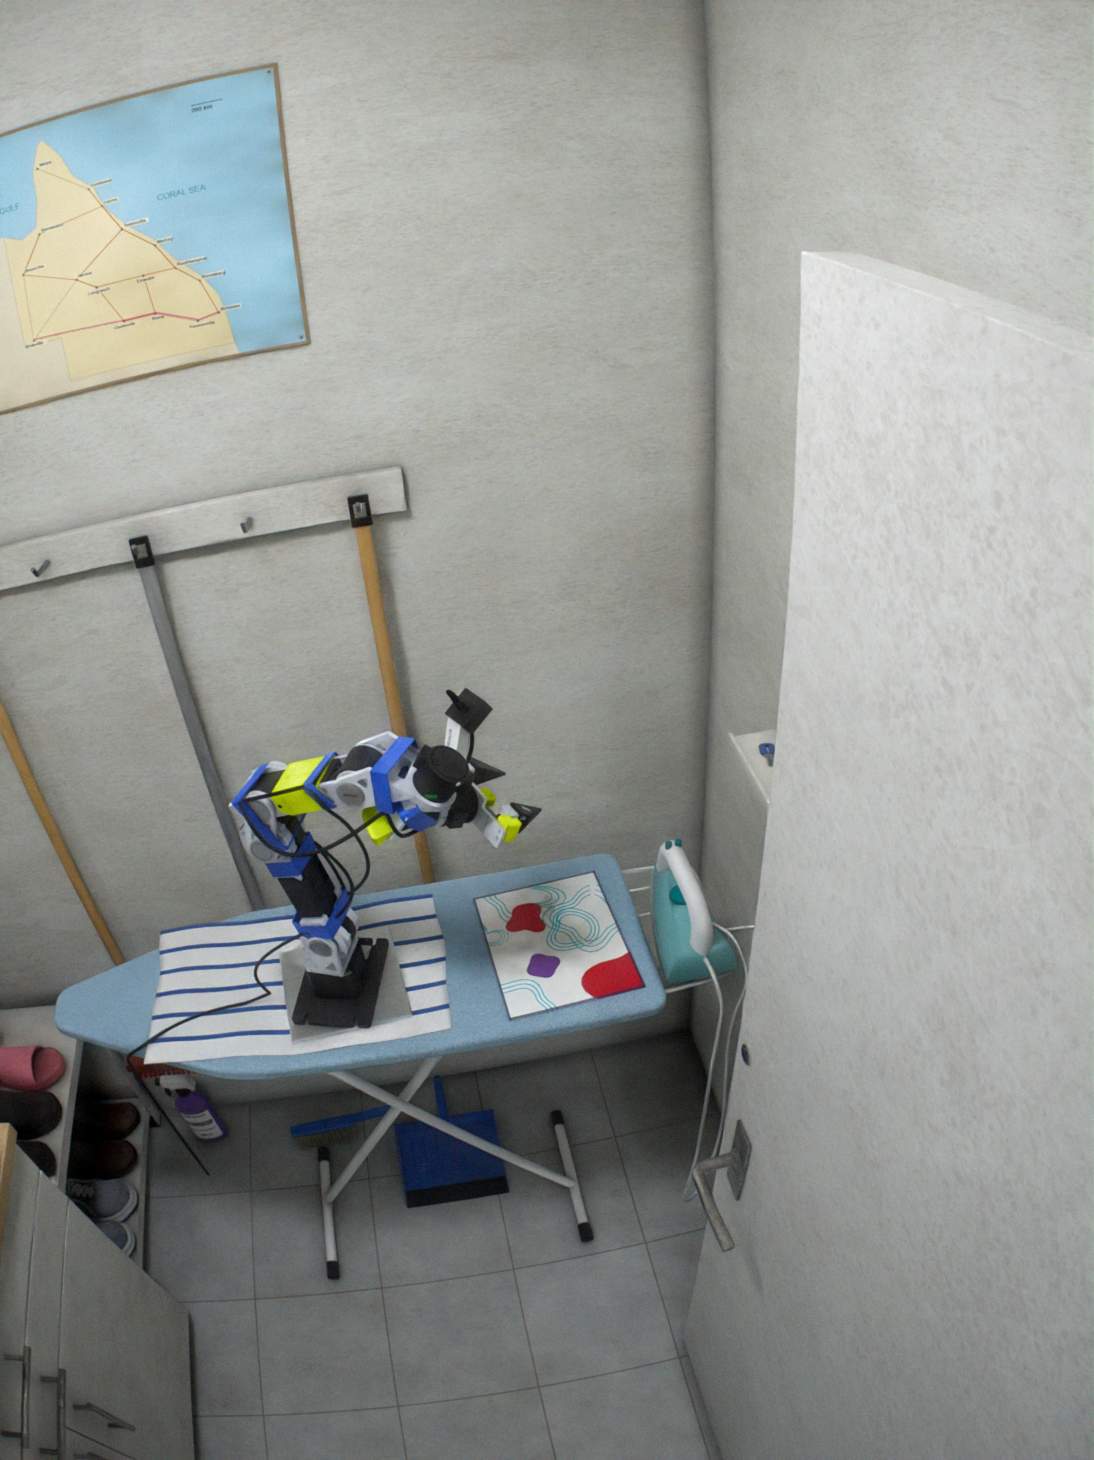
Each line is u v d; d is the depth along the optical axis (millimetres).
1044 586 371
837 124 837
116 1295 1370
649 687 1724
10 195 1009
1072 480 336
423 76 1059
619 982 1436
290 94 1036
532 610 1586
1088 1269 365
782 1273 915
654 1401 1558
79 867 1701
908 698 515
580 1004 1409
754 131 1035
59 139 983
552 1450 1477
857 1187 679
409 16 1001
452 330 1289
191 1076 2132
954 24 587
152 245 1113
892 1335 619
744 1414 1191
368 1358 1658
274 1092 2221
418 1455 1468
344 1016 1383
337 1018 1380
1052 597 367
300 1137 2119
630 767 1823
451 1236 1916
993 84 575
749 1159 997
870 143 789
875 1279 651
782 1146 868
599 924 1539
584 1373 1624
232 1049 1352
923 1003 544
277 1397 1566
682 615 1649
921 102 680
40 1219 1206
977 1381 476
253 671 1543
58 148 991
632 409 1414
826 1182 751
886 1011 600
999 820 438
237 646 1510
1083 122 496
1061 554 355
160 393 1245
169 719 1560
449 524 1467
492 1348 1681
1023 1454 407
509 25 1034
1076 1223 379
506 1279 1821
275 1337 1690
